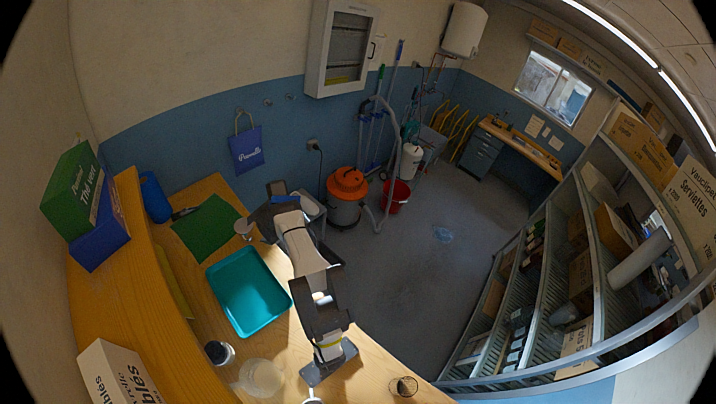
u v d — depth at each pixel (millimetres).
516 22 1976
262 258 785
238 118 974
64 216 108
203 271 683
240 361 515
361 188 1775
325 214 1669
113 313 142
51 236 112
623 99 1278
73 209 119
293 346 594
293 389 498
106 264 175
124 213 238
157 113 622
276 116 1160
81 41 188
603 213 693
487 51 2487
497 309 1522
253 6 653
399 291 1709
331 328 334
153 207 683
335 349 428
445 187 2804
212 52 665
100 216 169
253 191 1357
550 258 1009
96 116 391
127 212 241
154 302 178
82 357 55
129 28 329
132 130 559
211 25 583
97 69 307
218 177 1018
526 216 2767
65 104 193
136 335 141
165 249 686
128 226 227
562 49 1614
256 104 1009
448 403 517
